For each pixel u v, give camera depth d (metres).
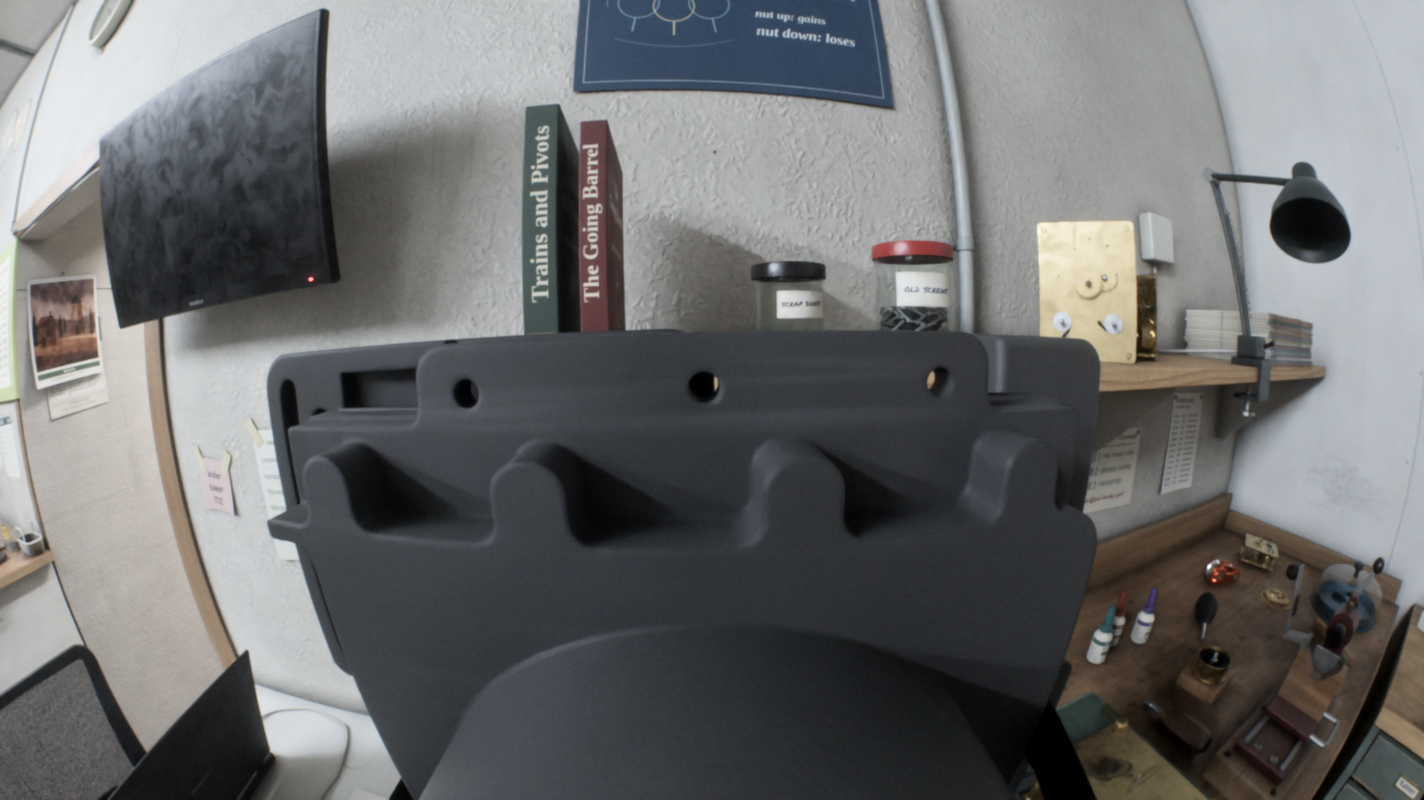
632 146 0.538
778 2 0.520
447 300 0.544
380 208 0.518
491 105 0.513
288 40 0.319
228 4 0.409
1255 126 0.507
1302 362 0.430
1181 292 0.639
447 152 0.517
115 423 0.872
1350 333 0.354
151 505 1.022
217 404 0.524
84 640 0.528
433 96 0.503
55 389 0.579
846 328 0.591
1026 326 0.613
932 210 0.579
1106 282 0.424
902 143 0.563
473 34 0.494
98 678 0.257
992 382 0.058
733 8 0.517
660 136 0.539
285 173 0.383
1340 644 0.151
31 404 0.467
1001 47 0.550
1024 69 0.558
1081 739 0.363
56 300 0.560
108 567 0.740
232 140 0.350
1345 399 0.377
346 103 0.488
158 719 0.740
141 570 0.905
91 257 0.704
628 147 0.538
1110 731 0.277
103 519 0.761
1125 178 0.597
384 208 0.519
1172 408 0.669
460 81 0.503
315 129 0.372
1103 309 0.434
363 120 0.496
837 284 0.582
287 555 0.562
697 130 0.541
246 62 0.314
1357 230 0.288
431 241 0.532
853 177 0.565
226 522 0.549
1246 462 0.679
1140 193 0.604
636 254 0.557
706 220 0.558
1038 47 0.553
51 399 0.560
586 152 0.336
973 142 0.569
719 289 0.571
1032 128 0.573
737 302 0.575
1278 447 0.579
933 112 0.559
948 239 0.586
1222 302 0.657
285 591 0.574
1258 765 0.157
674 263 0.563
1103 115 0.578
